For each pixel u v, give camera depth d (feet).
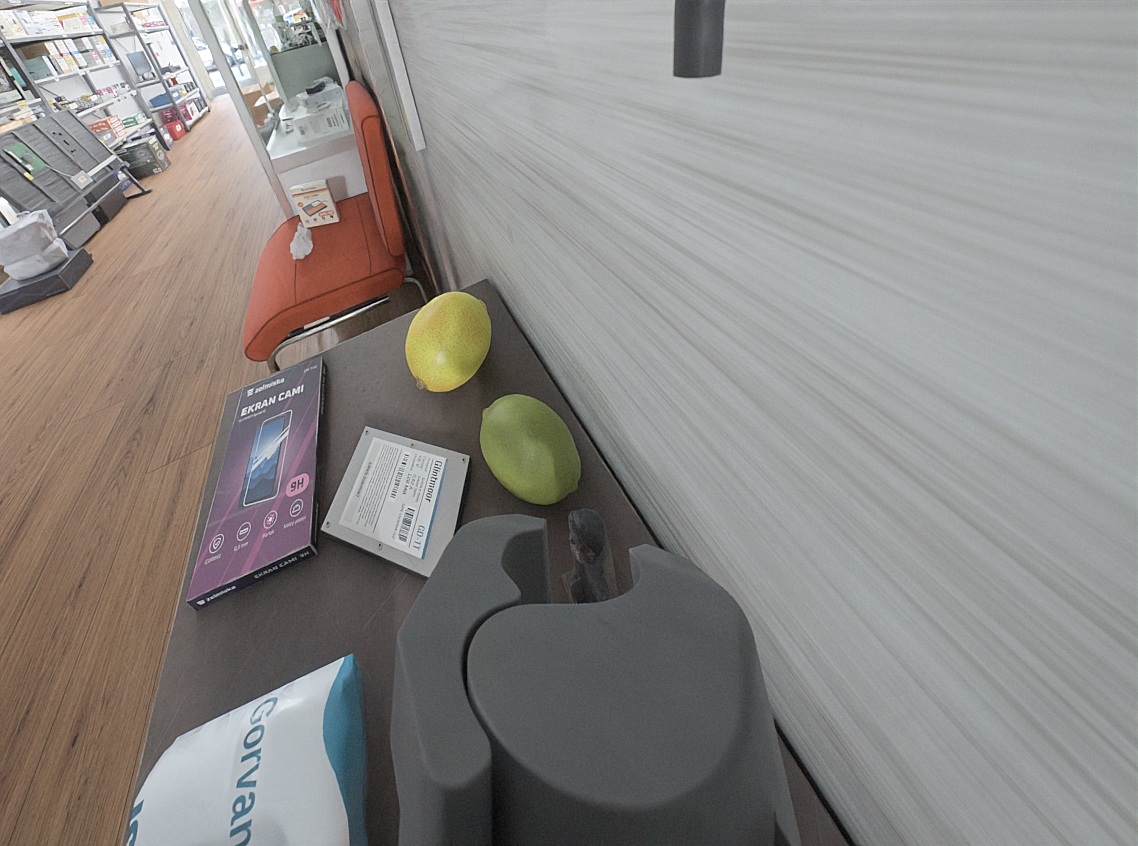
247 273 6.176
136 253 7.664
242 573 0.825
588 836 0.168
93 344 5.443
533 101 0.694
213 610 0.818
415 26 1.382
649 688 0.227
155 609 2.707
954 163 0.221
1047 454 0.223
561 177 0.685
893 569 0.333
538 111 0.688
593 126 0.544
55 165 8.423
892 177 0.249
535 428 0.826
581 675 0.233
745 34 0.308
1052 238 0.196
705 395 0.499
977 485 0.258
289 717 0.569
